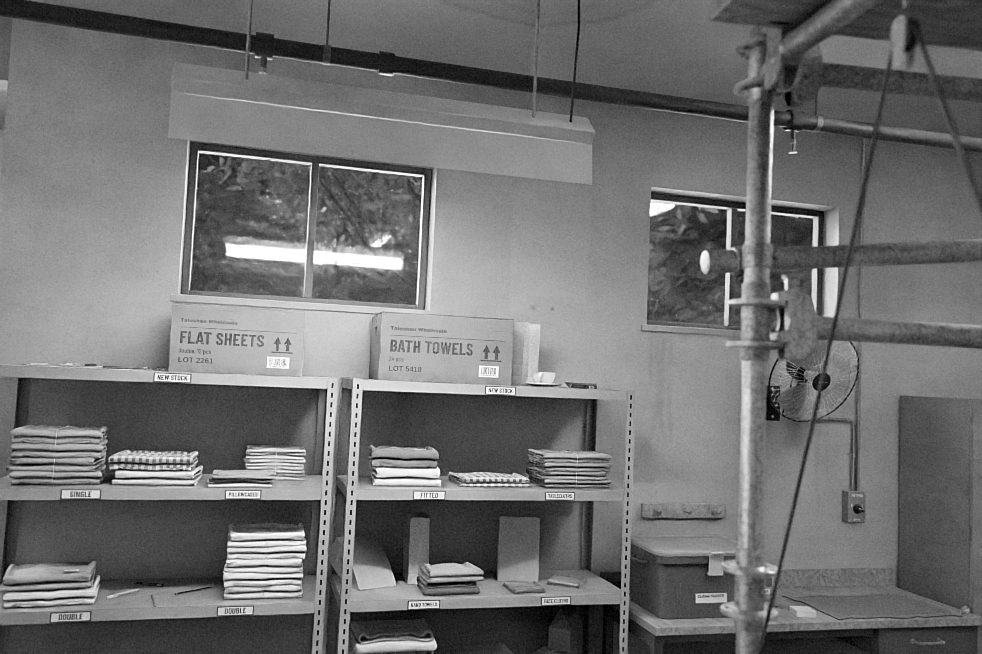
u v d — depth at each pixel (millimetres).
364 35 3709
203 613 3220
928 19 1660
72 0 3503
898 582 4607
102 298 3616
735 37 3562
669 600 3684
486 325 3592
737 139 4478
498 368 3593
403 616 3889
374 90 2520
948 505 4297
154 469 3262
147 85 3707
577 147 2643
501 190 4116
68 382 3566
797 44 1690
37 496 3091
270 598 3358
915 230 4751
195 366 3282
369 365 3856
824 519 4505
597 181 4253
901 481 4607
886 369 4655
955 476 4265
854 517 4494
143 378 3204
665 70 3963
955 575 4234
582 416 4170
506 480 3647
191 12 3558
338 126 2445
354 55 2885
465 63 3983
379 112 2471
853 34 1740
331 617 3787
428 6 3389
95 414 3587
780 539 4429
